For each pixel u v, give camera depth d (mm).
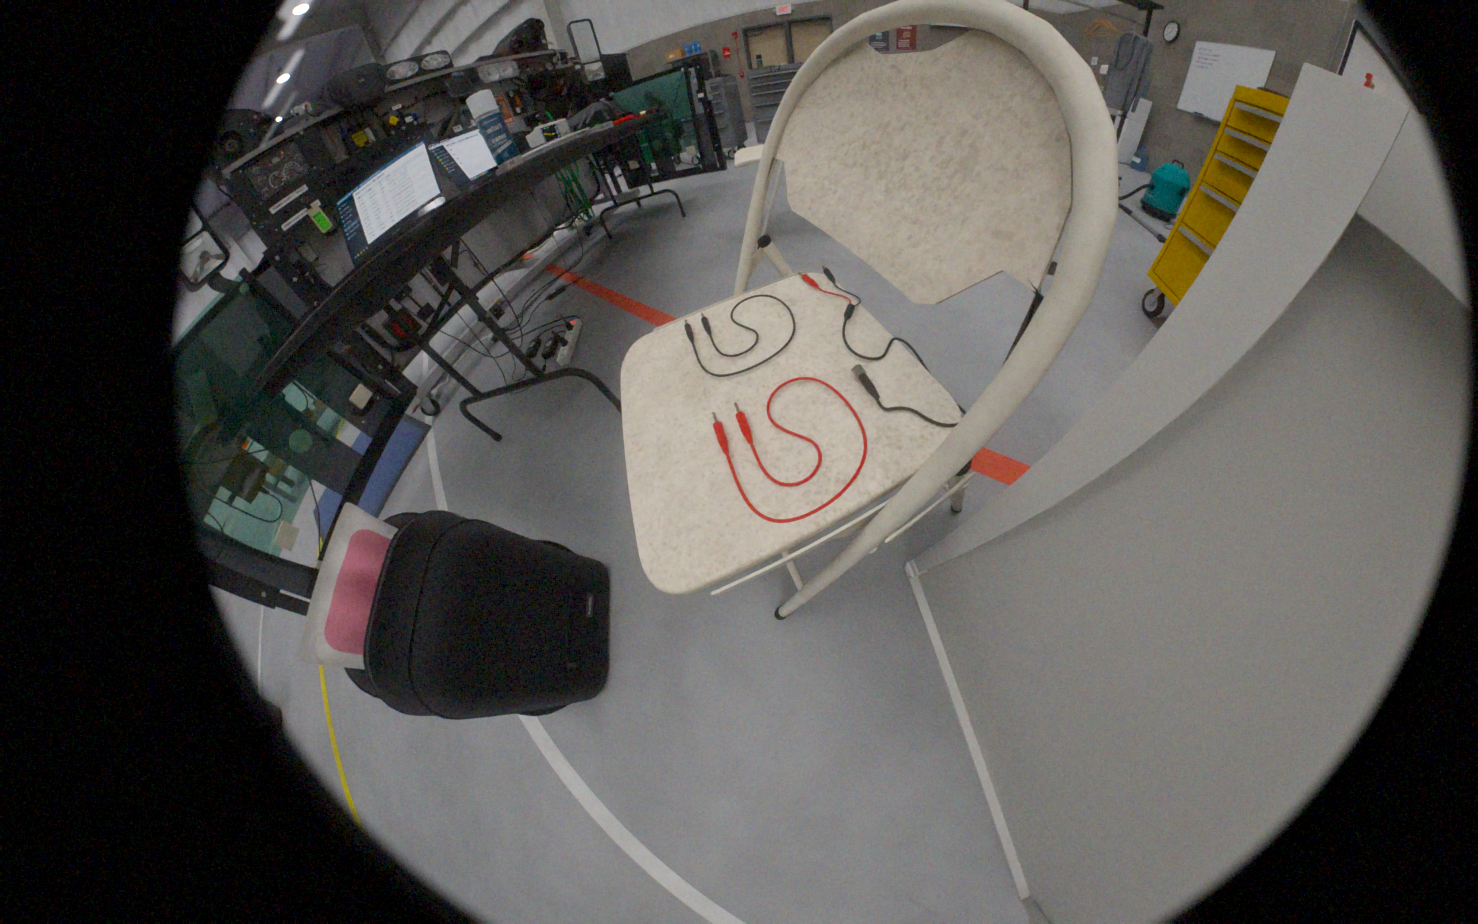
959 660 377
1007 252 158
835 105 288
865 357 381
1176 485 84
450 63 723
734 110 2958
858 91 257
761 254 512
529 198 1582
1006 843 182
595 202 2379
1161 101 2296
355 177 494
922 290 220
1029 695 191
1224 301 52
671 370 408
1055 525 163
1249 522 53
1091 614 130
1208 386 61
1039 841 125
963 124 177
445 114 858
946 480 196
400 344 852
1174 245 789
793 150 356
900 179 240
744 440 329
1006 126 148
